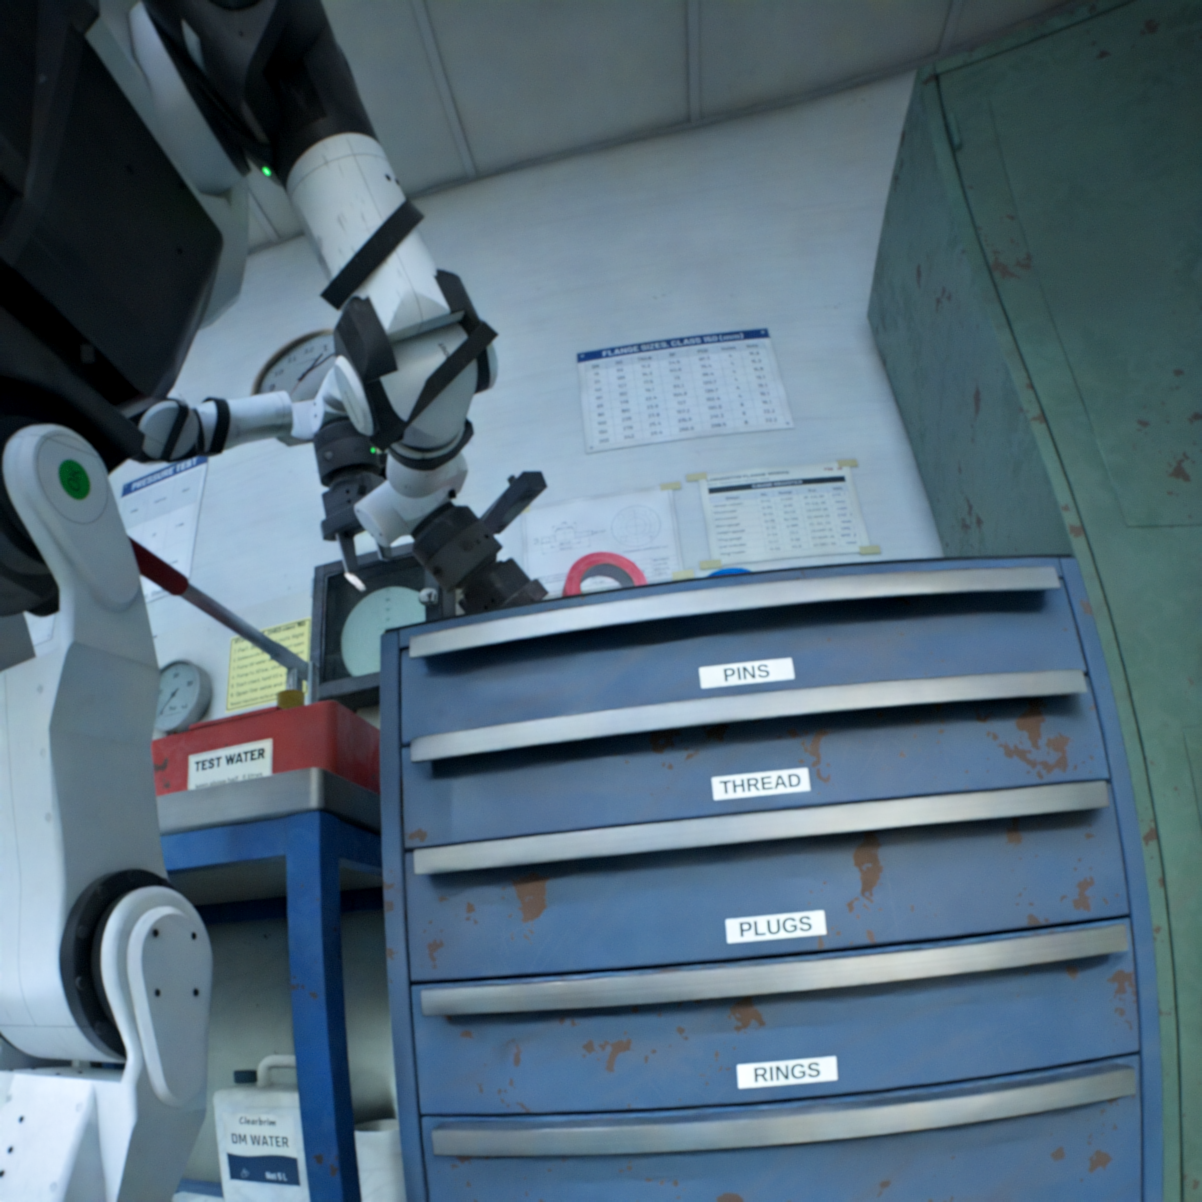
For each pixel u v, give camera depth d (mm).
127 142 413
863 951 629
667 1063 649
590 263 1467
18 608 453
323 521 950
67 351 430
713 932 655
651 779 680
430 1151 678
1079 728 611
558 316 1458
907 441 1277
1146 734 705
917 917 623
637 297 1429
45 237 375
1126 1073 539
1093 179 784
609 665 700
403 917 709
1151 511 724
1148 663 711
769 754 663
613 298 1440
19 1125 434
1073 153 794
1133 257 761
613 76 1368
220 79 403
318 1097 689
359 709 1362
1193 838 682
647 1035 655
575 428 1408
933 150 839
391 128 1434
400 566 1354
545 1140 626
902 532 1260
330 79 429
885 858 634
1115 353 752
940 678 609
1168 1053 663
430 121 1427
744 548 1308
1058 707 617
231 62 393
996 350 798
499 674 720
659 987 624
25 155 365
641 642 697
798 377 1334
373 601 1350
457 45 1298
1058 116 804
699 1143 603
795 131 1419
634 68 1356
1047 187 795
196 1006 505
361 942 1358
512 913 690
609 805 685
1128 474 734
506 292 1497
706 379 1367
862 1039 620
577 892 681
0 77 358
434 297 500
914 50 1354
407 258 481
